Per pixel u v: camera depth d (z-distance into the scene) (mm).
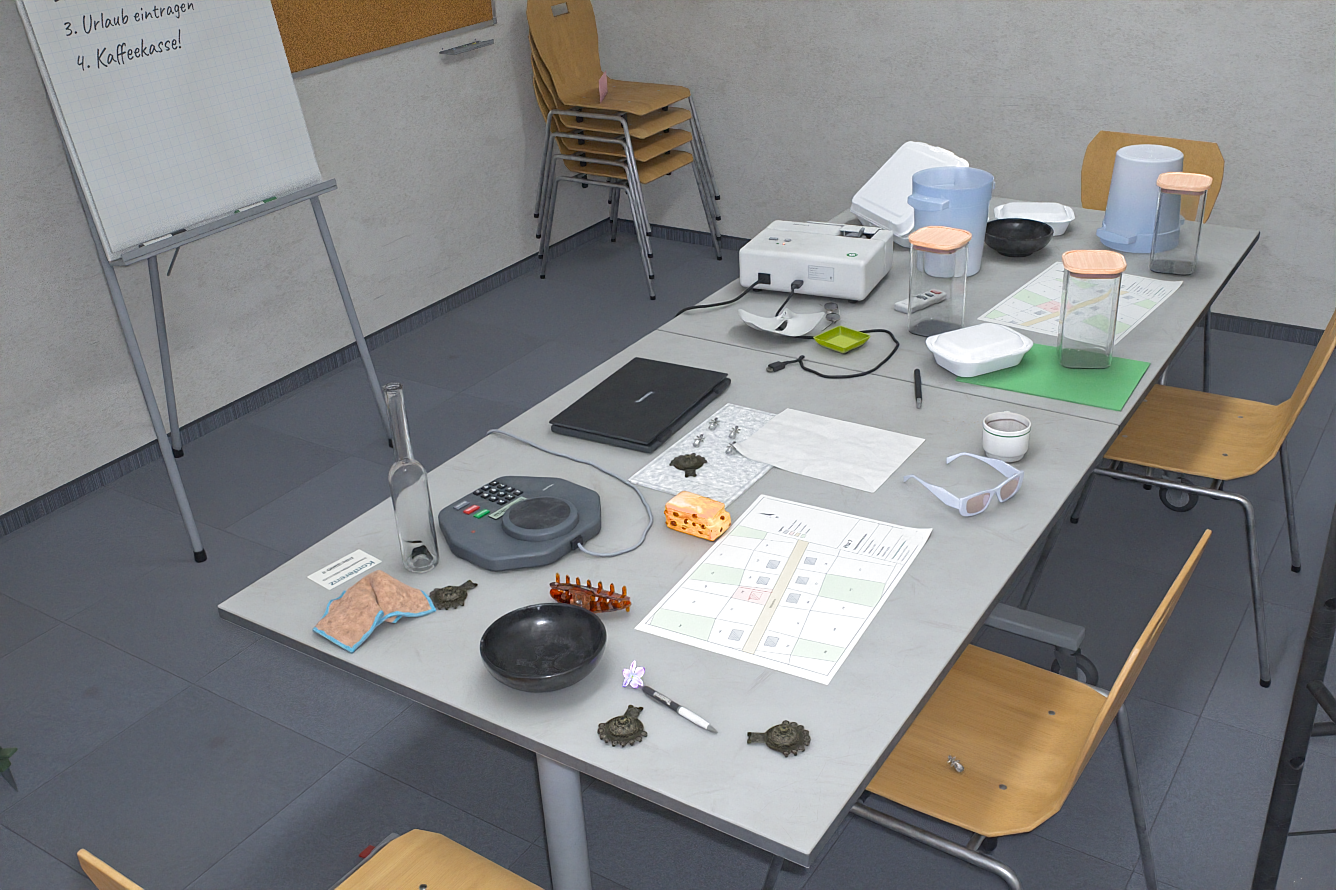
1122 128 4401
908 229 3164
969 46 4570
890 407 2431
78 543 3584
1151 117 4335
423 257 4828
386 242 4651
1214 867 2365
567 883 1989
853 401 2461
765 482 2201
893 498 2134
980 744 2017
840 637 1804
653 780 1568
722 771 1576
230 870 2474
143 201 3206
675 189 5516
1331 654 2894
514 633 1797
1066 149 4535
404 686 1759
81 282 3676
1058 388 2461
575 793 1920
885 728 1631
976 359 2501
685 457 2251
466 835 2526
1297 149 4132
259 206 3427
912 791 1932
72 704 2949
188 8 3266
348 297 3808
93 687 3002
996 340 2535
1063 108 4481
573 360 4534
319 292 4435
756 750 1607
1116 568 3235
